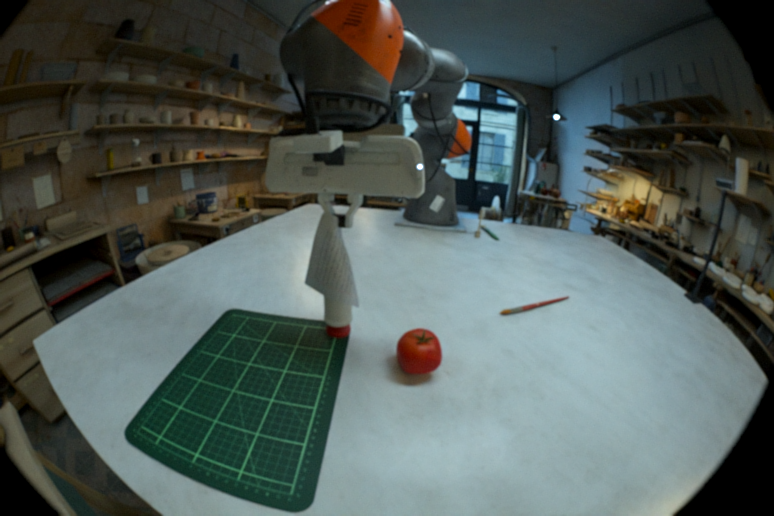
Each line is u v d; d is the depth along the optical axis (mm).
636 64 1381
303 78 261
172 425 164
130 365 225
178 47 1360
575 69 2745
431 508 116
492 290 501
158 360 252
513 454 160
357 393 257
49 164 689
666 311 334
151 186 1622
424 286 518
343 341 344
